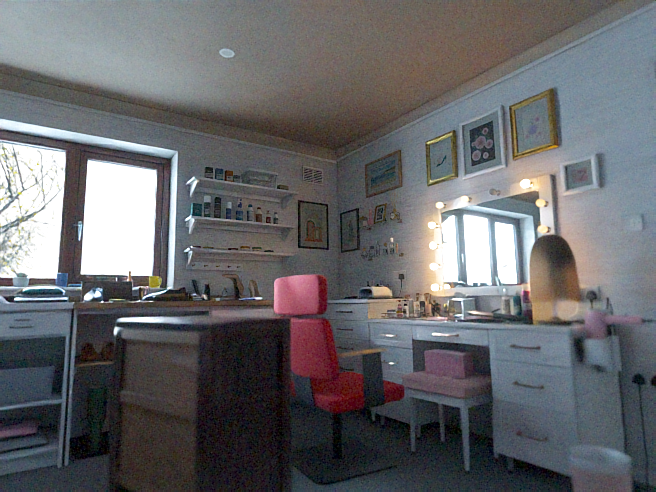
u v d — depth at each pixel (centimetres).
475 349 279.1
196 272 339.1
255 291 329.3
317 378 214.6
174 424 149.2
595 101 229.0
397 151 354.7
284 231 382.4
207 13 220.2
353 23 229.9
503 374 214.0
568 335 188.5
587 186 227.5
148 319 171.5
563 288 197.1
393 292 352.0
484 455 237.8
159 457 152.4
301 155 408.4
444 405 277.1
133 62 263.9
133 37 239.1
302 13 221.3
